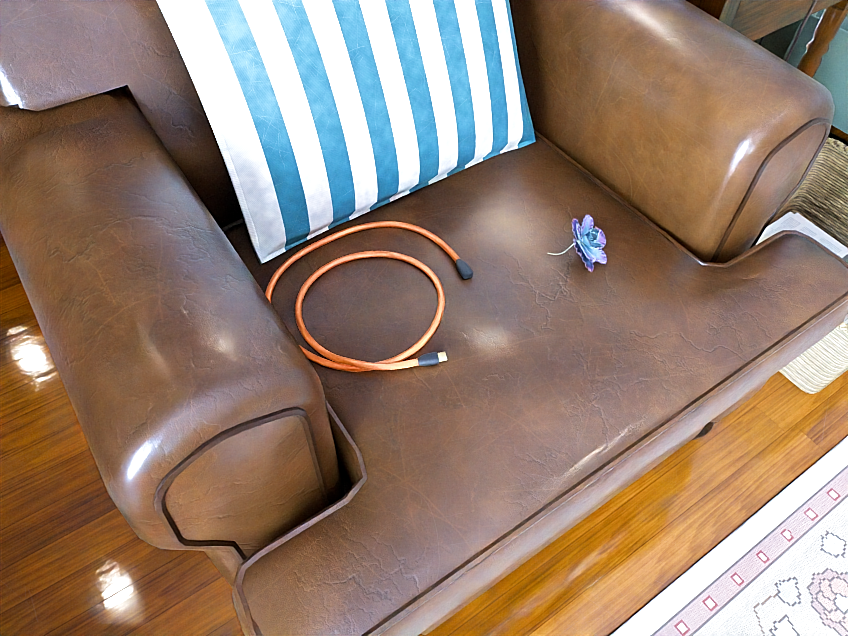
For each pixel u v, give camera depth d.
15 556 0.992
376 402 0.666
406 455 0.627
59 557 0.992
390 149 0.757
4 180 0.614
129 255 0.533
